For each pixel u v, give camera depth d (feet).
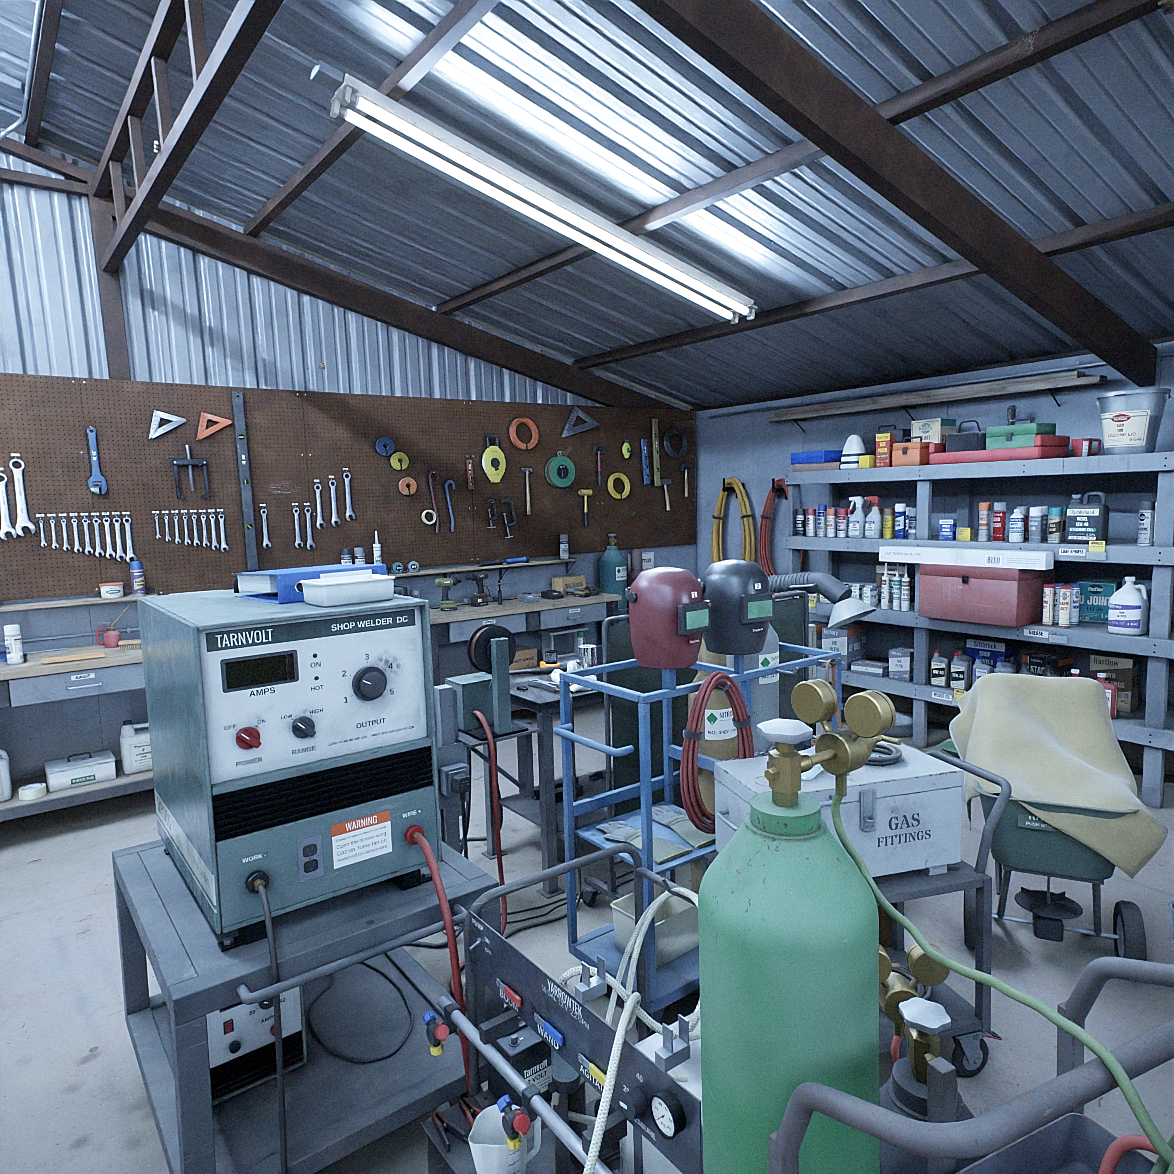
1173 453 13.513
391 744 7.000
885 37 9.316
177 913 6.893
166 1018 8.185
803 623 12.776
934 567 16.594
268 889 6.392
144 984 8.271
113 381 15.710
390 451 18.859
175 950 6.327
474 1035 5.987
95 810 15.599
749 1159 3.398
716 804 7.994
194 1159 5.890
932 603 16.702
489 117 12.005
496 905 7.221
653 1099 4.679
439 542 19.962
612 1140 4.977
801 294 15.925
